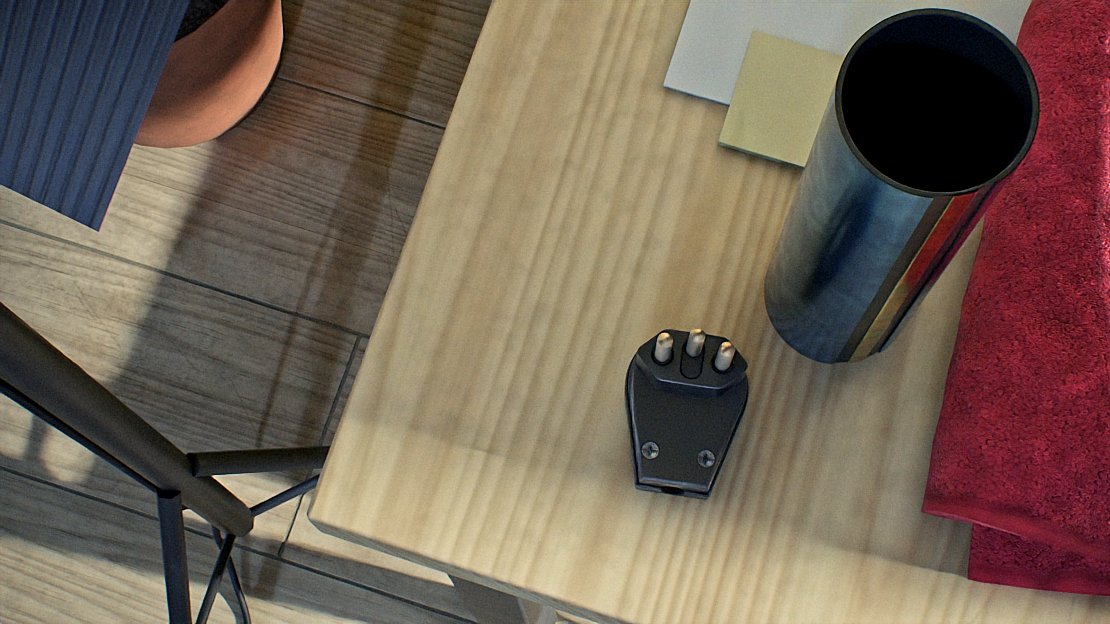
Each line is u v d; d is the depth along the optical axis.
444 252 0.582
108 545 1.308
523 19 0.606
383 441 0.564
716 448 0.546
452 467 0.562
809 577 0.551
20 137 0.316
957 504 0.539
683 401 0.550
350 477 0.561
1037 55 0.570
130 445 0.895
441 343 0.573
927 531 0.554
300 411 1.335
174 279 1.366
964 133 0.470
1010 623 0.546
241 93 1.341
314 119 1.403
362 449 0.564
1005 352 0.548
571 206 0.586
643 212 0.585
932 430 0.564
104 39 0.285
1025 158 0.562
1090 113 0.557
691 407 0.549
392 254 1.370
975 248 0.581
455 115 0.596
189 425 1.333
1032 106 0.414
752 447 0.563
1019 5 0.603
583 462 0.562
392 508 0.558
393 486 0.560
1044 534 0.530
